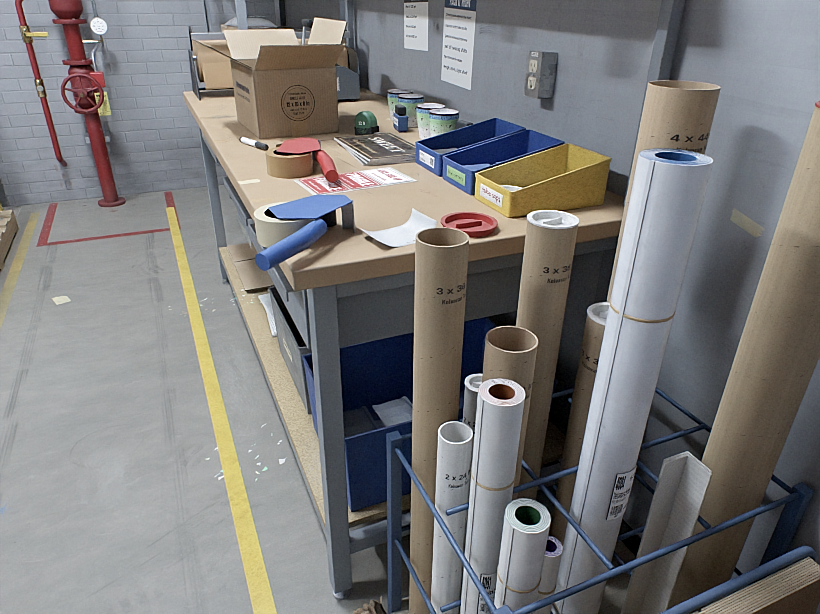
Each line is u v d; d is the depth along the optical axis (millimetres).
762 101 995
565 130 1475
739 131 1043
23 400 2104
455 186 1382
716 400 1195
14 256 3212
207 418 2030
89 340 2464
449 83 1978
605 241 1270
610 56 1292
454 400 1014
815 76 910
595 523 983
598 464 932
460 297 919
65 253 3257
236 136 1812
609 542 1005
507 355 904
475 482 866
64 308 2704
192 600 1428
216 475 1794
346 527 1328
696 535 933
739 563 1215
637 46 1219
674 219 730
